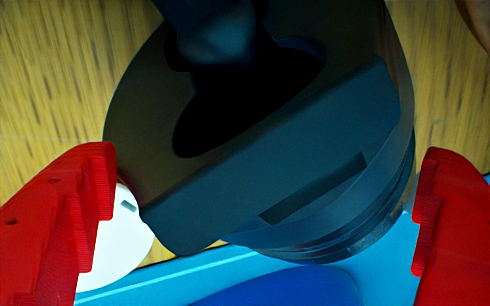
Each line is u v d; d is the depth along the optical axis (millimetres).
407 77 114
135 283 206
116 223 175
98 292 204
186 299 218
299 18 107
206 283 215
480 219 82
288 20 109
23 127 155
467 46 169
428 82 176
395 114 70
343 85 73
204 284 215
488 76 180
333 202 113
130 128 118
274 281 217
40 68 144
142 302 214
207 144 133
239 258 209
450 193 86
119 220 174
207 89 127
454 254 76
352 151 71
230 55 121
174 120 108
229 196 76
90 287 191
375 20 88
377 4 93
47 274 80
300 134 74
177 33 124
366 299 248
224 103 131
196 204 77
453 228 80
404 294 253
